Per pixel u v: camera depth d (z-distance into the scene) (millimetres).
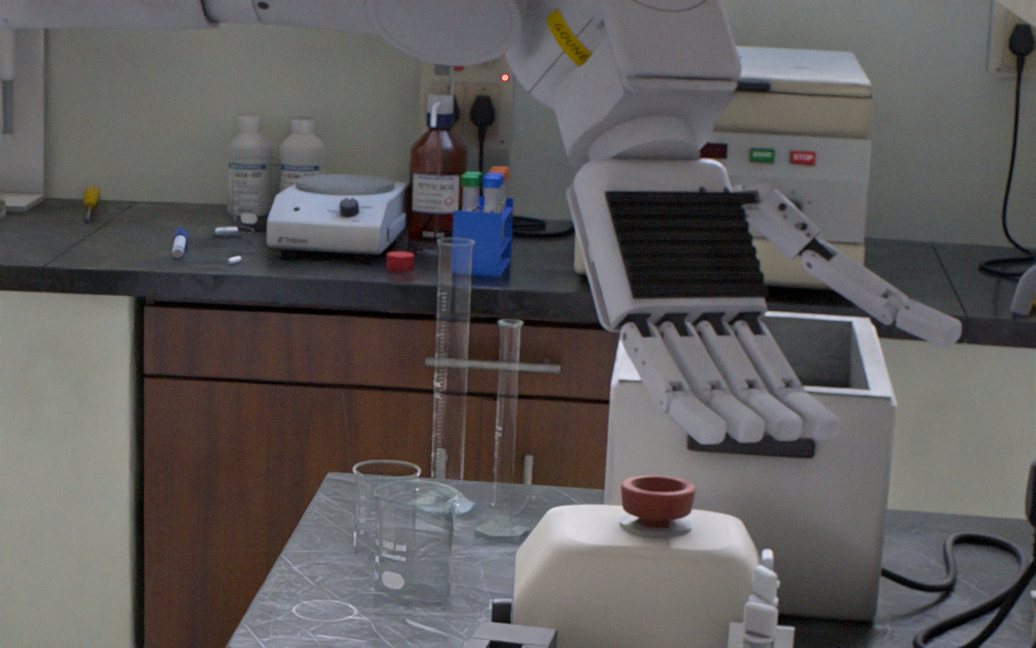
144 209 3447
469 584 1578
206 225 3321
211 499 3135
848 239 2854
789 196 2852
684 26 1100
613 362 2963
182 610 3196
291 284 2971
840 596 1507
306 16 1159
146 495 3151
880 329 2839
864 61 3238
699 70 1096
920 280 3022
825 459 1479
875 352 1578
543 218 3409
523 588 1355
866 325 1660
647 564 1334
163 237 3230
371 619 1511
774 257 2881
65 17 1173
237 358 3062
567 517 1395
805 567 1505
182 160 3487
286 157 3358
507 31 1133
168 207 3464
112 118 3487
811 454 1468
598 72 1111
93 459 3137
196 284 2996
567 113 1133
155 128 3479
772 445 1471
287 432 3082
